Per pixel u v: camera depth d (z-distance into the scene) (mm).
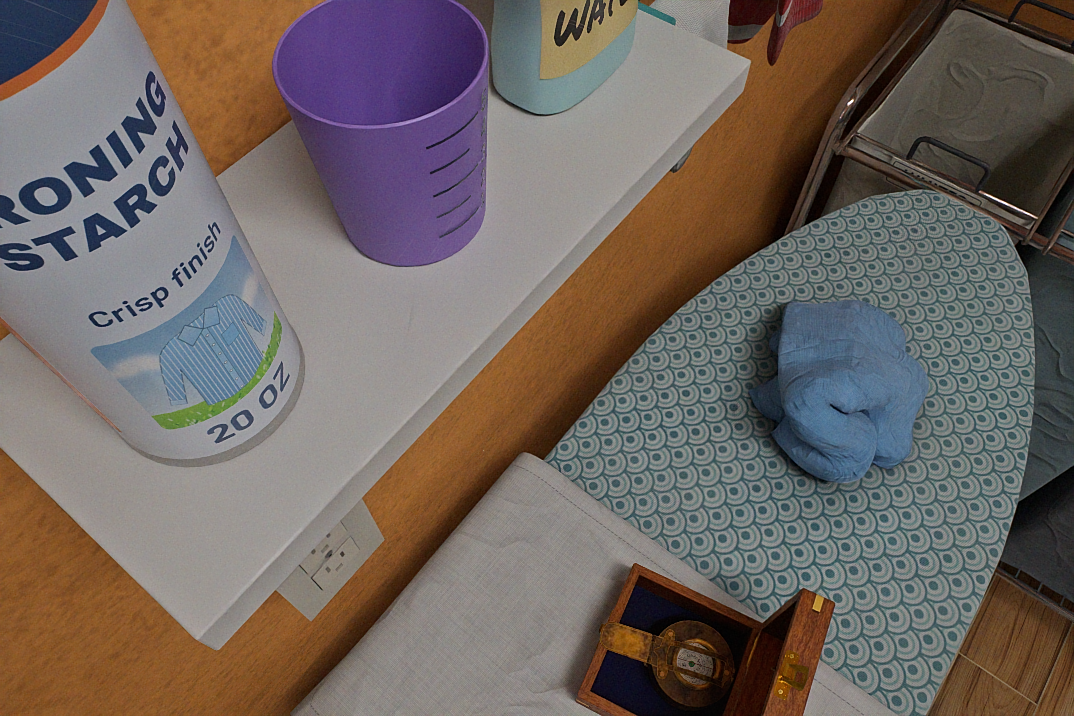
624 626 629
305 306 291
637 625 660
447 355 279
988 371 789
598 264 767
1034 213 1004
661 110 342
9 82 138
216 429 244
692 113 340
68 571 384
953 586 681
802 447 709
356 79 288
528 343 728
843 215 895
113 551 245
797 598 542
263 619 589
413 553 784
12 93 140
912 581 684
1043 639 1517
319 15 263
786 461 742
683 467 741
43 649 401
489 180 322
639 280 910
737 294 841
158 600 237
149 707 521
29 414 270
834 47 1065
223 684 593
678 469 740
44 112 146
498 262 300
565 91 329
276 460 260
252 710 666
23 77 140
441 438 681
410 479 674
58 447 263
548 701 637
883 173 1011
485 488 861
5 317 188
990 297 835
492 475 856
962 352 801
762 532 708
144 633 468
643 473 738
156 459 256
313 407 269
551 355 800
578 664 651
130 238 176
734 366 796
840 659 652
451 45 276
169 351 207
